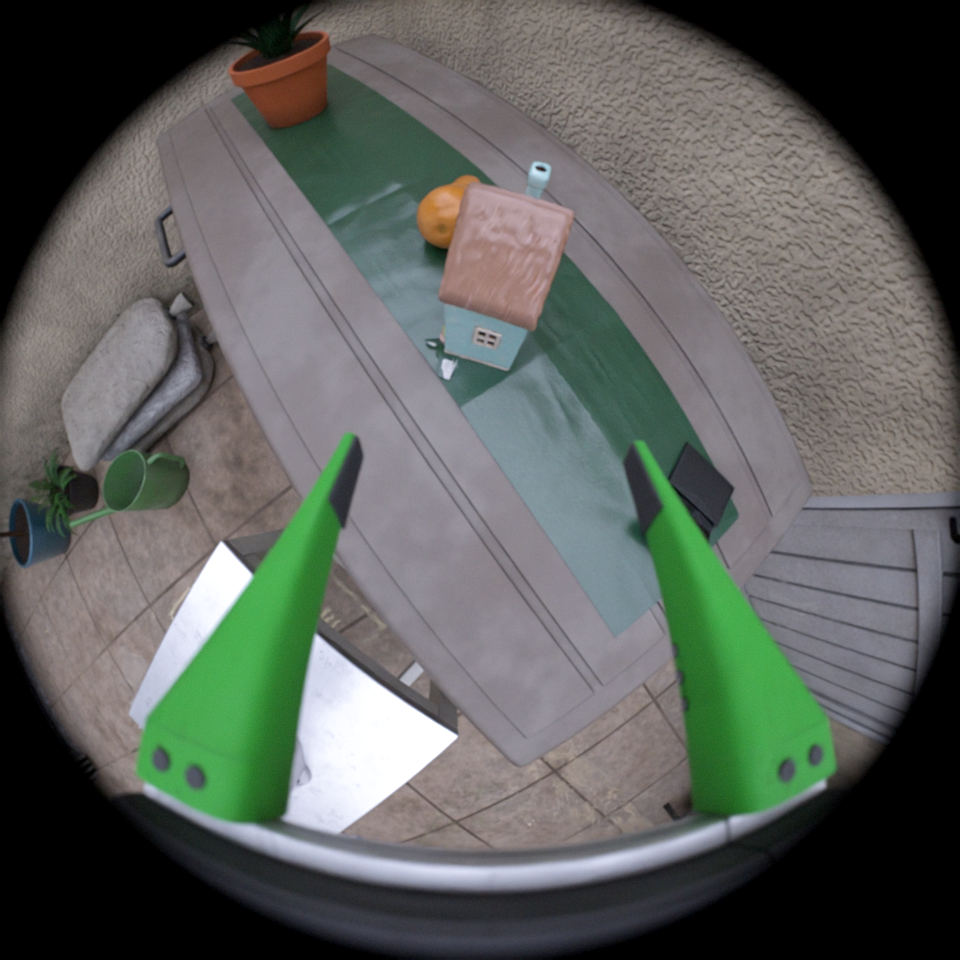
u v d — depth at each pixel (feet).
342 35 1.177
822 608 1.722
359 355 1.047
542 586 1.030
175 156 1.043
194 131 1.054
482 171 1.132
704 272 1.326
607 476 1.068
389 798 2.687
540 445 1.058
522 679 1.002
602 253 1.149
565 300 1.104
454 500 1.035
